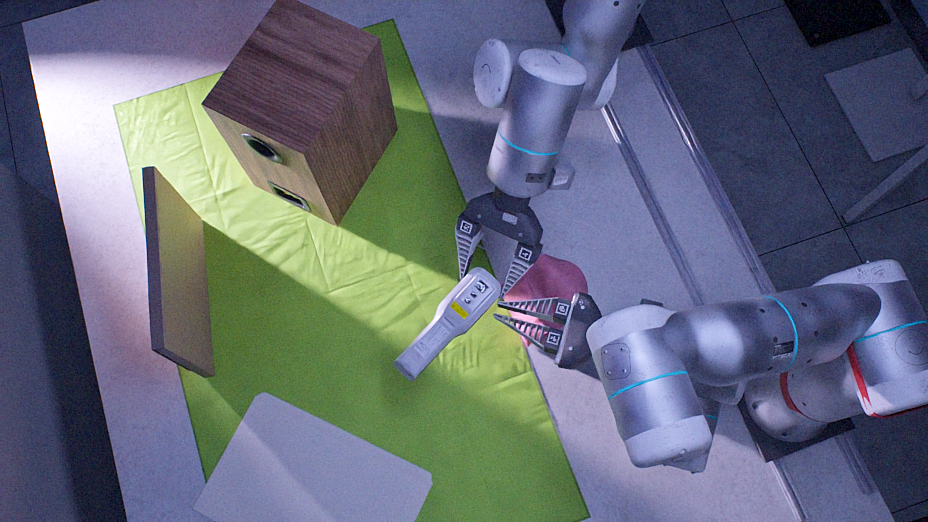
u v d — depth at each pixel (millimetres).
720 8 2584
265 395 1429
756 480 1377
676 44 2540
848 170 2390
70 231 1538
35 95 2495
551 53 1048
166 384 1439
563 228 1533
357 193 1540
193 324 1369
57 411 1773
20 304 1765
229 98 1254
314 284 1498
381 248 1521
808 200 2359
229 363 1450
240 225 1539
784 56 2523
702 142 2425
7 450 1522
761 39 2544
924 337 1000
